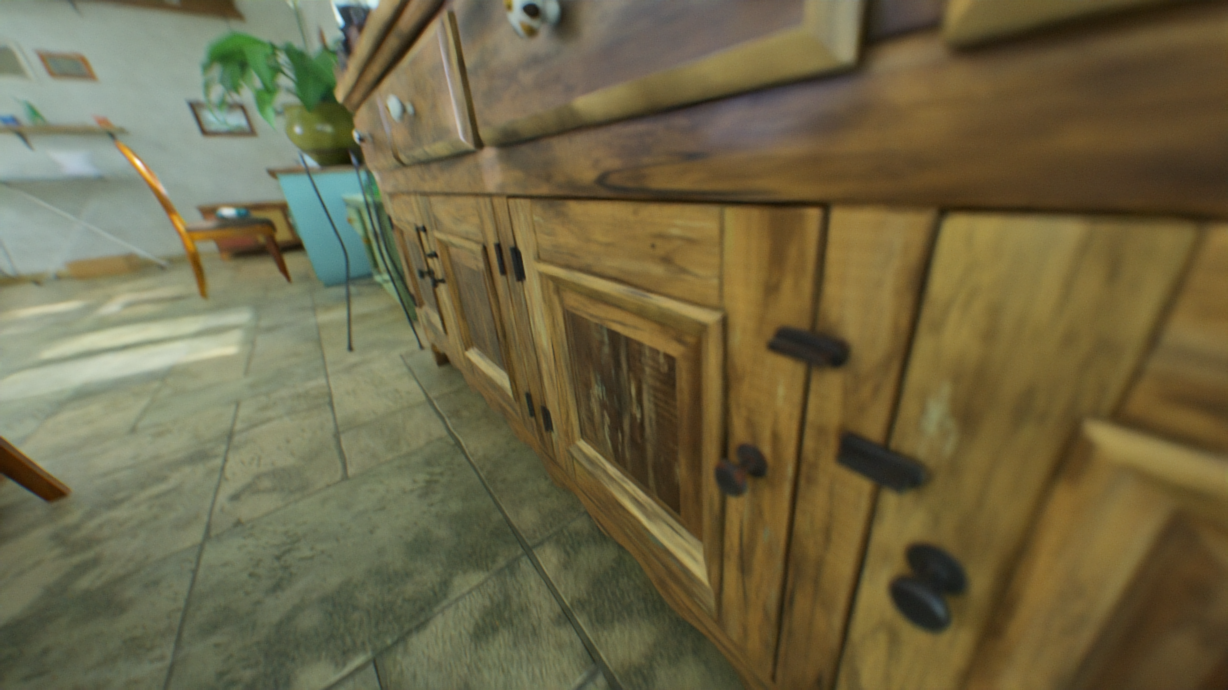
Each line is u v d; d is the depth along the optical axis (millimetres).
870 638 259
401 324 1860
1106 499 147
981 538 189
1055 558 162
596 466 527
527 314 562
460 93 479
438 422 1089
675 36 213
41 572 720
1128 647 164
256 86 4145
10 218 3409
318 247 2555
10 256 3455
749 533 323
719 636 415
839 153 188
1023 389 160
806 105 193
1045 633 177
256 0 3998
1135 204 126
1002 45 137
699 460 360
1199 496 131
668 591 478
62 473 982
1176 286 125
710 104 234
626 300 350
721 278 268
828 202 200
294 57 1125
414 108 615
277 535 765
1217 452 127
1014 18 125
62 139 3477
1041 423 159
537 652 551
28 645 601
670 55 219
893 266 184
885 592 239
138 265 3812
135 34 3585
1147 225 125
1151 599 155
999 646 190
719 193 247
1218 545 137
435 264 922
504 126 401
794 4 164
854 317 205
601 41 257
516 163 450
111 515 840
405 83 612
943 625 183
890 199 177
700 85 217
